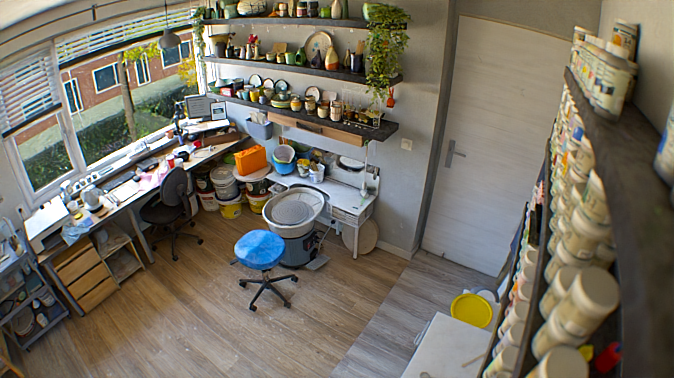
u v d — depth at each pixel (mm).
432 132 2169
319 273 2704
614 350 392
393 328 2239
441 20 1761
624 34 712
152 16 2414
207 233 3080
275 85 2749
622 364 161
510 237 2339
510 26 1667
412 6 1815
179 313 2258
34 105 1705
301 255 2649
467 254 2656
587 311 368
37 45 1524
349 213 2585
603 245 574
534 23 1582
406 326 2250
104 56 2162
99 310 2137
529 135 1922
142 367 1793
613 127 506
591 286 384
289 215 2554
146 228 3087
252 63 2444
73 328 1913
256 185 3122
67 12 1637
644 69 660
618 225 295
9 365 1189
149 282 2487
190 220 3101
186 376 1806
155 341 2004
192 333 2118
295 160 2913
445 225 2657
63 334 1831
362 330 2229
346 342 2142
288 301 2446
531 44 1643
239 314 2311
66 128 2086
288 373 1918
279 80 2709
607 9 1120
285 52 2253
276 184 2992
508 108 1930
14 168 1687
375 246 2986
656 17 517
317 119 2347
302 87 2618
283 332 2200
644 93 661
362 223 2635
